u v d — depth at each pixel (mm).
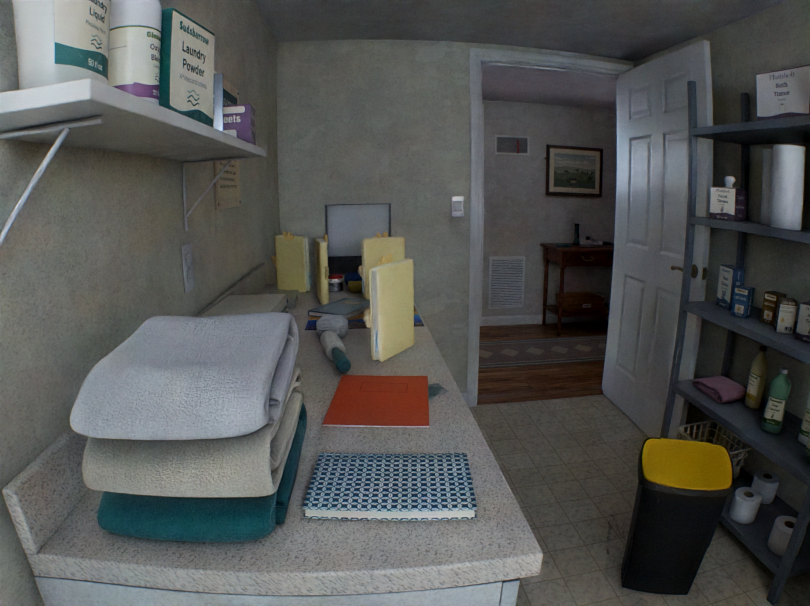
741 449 1808
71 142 566
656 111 2286
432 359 1137
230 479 468
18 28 370
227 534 496
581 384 3307
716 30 1855
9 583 420
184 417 461
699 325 2083
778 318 1431
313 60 2474
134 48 562
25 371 502
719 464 1348
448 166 2685
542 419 2810
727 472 1305
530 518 1909
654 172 2380
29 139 484
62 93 340
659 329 2414
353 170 2636
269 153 2328
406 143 2633
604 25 2068
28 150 502
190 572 456
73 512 522
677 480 1320
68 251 617
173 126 560
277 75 2472
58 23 378
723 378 1877
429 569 483
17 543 441
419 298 2837
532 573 500
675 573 1354
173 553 479
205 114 830
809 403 1333
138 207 869
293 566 479
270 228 2369
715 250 2110
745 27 1668
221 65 1402
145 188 899
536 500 2032
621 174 2755
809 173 1467
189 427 458
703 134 1667
